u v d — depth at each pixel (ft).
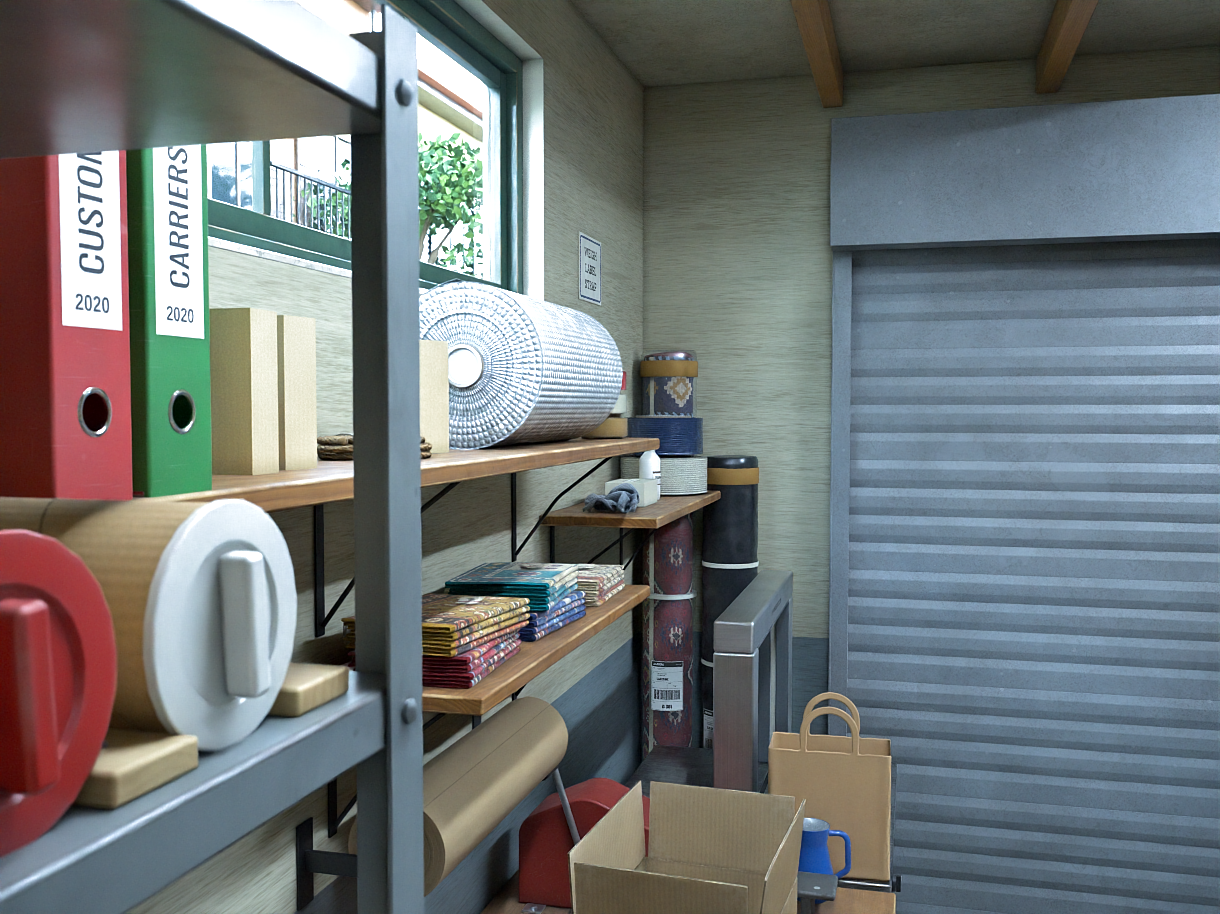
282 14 1.381
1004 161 10.219
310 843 5.347
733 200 11.520
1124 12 9.467
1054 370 10.724
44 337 2.402
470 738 6.261
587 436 7.659
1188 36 10.079
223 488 3.025
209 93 1.516
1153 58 10.468
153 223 2.714
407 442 1.714
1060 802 10.800
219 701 1.386
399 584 1.694
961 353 10.934
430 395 5.337
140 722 1.309
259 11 1.332
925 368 11.018
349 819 5.752
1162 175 9.893
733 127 11.486
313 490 3.419
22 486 2.434
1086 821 10.720
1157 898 10.605
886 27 9.844
